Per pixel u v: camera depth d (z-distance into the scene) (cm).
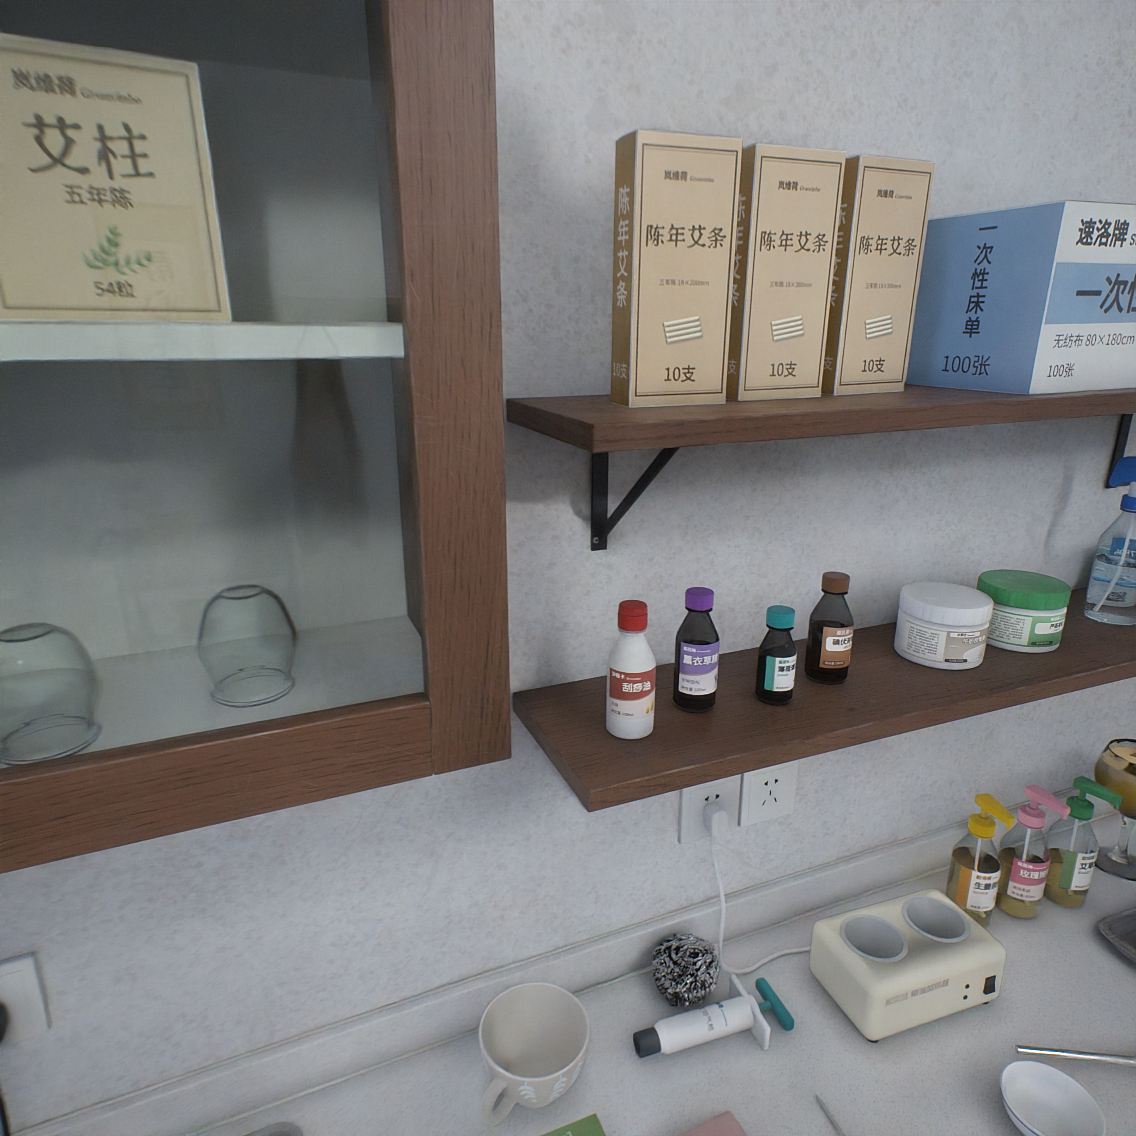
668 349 67.0
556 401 72.2
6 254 47.2
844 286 74.3
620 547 84.8
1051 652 94.7
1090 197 96.7
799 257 70.5
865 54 79.8
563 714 79.6
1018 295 76.5
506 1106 82.2
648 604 88.3
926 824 119.2
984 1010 96.8
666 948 98.3
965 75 85.0
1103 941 107.6
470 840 87.9
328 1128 82.7
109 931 74.8
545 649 84.7
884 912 100.2
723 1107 84.8
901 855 116.2
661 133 61.6
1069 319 76.0
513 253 71.7
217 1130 82.7
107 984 76.2
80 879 72.4
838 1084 87.4
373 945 86.8
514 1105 84.9
